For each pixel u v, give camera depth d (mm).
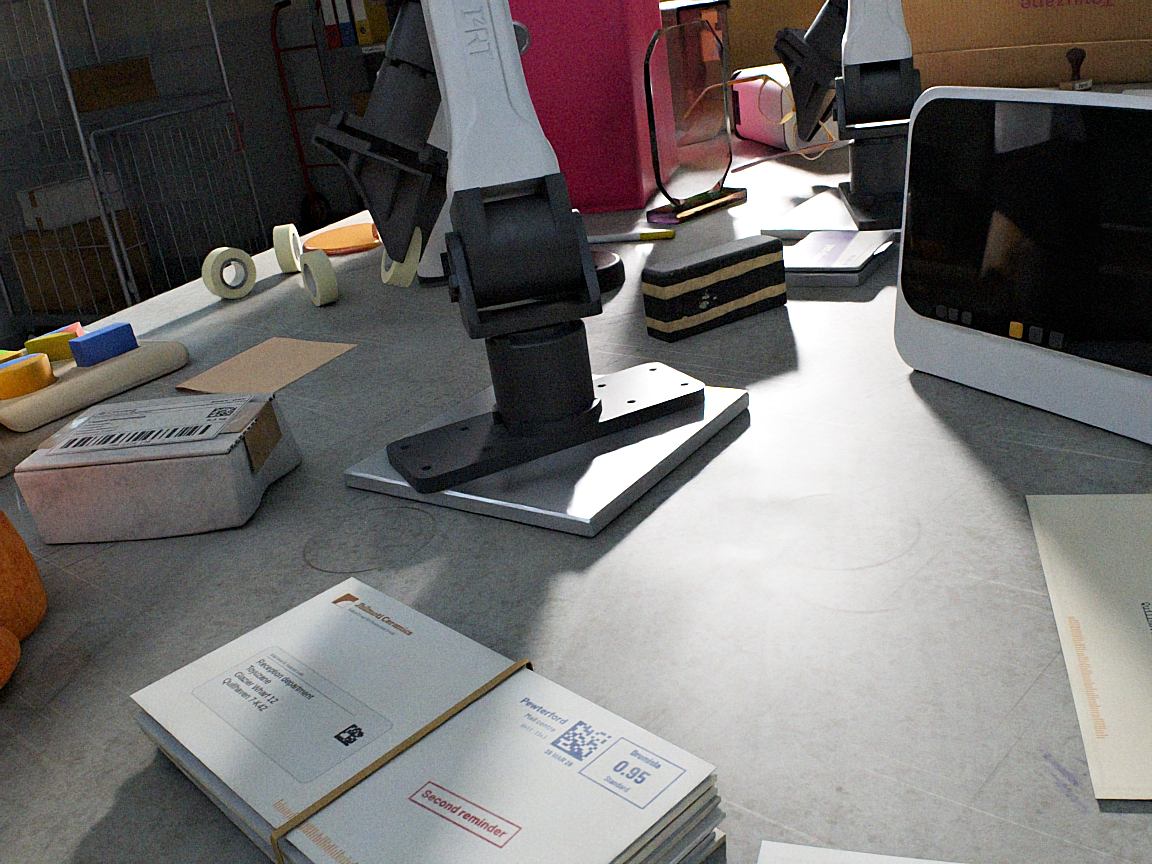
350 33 4921
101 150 4548
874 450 620
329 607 484
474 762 374
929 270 688
